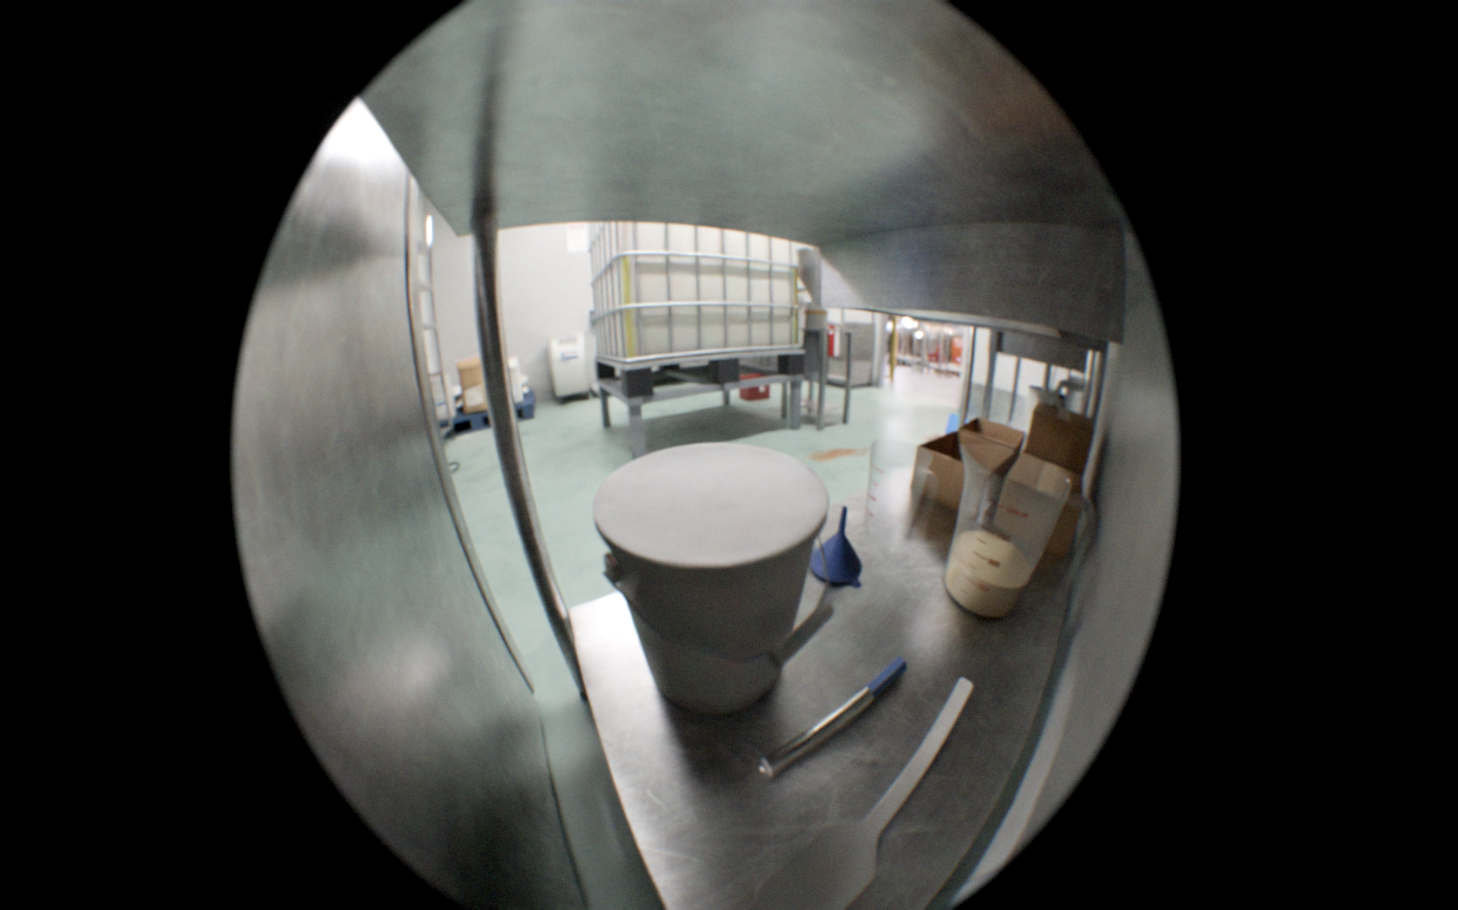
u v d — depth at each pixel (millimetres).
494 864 128
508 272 3128
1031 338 898
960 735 264
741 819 239
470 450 2144
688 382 4148
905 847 171
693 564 247
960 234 333
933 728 281
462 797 151
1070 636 323
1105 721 94
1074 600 399
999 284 305
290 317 83
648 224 1370
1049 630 341
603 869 277
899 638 435
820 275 607
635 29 93
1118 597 184
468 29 57
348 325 154
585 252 3505
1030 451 730
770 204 389
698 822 238
